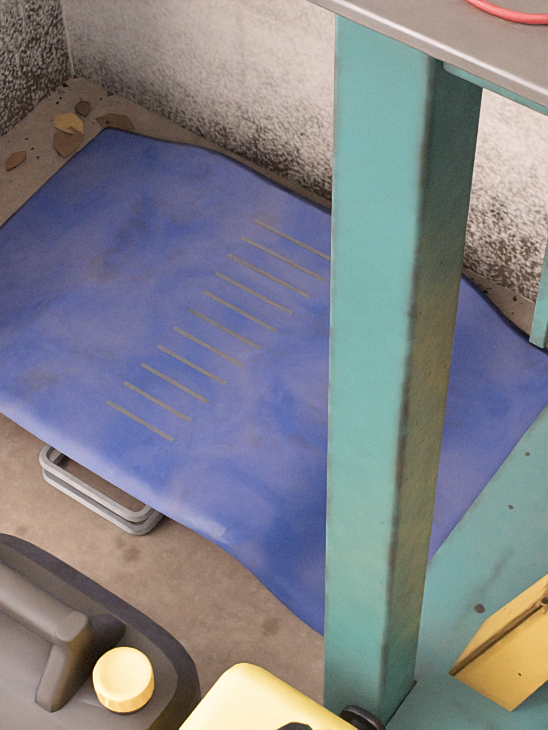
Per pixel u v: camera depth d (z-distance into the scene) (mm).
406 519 931
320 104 1627
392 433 850
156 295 1586
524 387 1568
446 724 1145
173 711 1203
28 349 1542
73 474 1517
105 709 1186
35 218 1704
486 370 1570
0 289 1644
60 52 1816
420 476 913
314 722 1045
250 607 1425
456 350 1561
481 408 1549
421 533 976
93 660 1198
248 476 1446
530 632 1114
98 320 1564
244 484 1441
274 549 1415
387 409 836
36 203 1719
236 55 1655
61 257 1648
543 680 1123
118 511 1452
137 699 1163
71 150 1779
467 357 1565
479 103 705
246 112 1711
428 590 1213
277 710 1050
